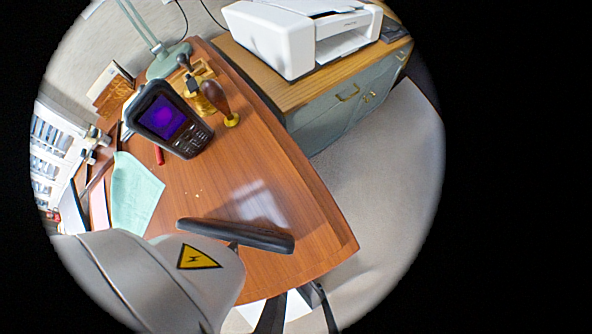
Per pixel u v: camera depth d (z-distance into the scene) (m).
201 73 0.302
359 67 0.286
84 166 0.575
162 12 0.354
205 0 0.380
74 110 0.418
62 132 0.400
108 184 0.301
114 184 0.267
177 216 0.211
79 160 0.567
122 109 0.407
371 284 0.466
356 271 0.562
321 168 0.889
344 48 0.275
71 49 0.240
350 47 0.271
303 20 0.197
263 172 0.196
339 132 0.766
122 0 0.236
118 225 0.235
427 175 0.532
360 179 0.772
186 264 0.053
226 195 0.200
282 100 0.319
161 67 0.362
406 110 0.748
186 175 0.232
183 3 0.359
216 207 0.199
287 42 0.221
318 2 0.217
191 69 0.287
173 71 0.362
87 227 0.365
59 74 0.263
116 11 0.257
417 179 0.575
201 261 0.059
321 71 0.315
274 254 0.154
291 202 0.172
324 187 0.171
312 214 0.158
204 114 0.255
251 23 0.263
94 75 0.386
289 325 0.529
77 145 0.508
